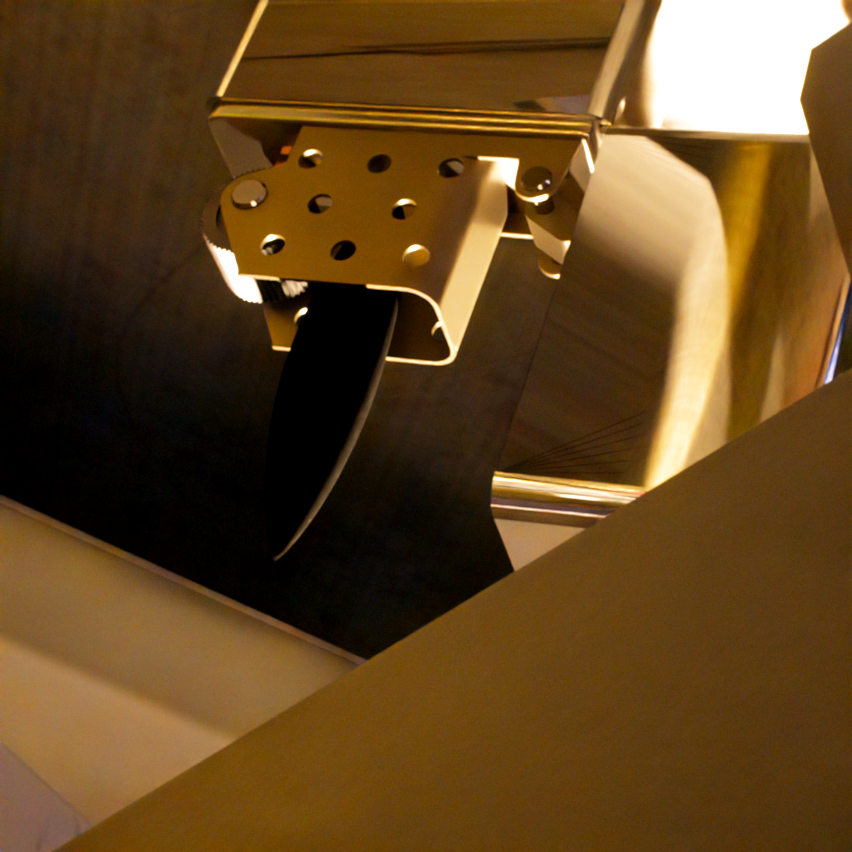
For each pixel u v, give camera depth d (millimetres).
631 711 50
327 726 59
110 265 276
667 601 53
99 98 248
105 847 62
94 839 63
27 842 138
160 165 255
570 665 54
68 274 281
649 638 52
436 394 278
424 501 302
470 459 289
